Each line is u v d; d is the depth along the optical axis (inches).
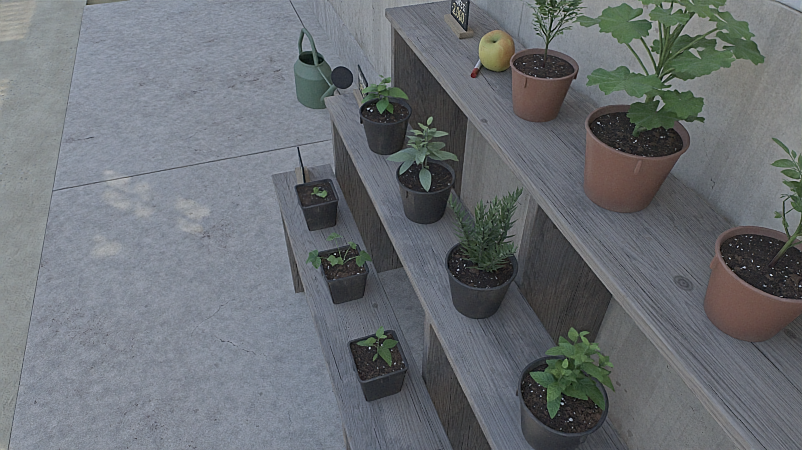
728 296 23.53
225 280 70.69
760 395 22.57
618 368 44.54
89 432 55.82
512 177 54.83
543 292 38.93
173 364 61.62
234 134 95.02
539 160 34.35
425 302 36.36
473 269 34.14
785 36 25.84
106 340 63.97
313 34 124.32
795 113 26.17
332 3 113.63
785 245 22.47
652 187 29.36
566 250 36.67
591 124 30.34
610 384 25.75
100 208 80.92
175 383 59.88
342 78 87.46
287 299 68.41
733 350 24.15
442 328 34.82
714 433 35.83
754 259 23.81
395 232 41.22
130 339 64.07
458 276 33.77
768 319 22.95
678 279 27.17
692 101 25.30
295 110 100.71
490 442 29.75
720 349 24.19
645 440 43.16
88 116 99.25
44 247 75.05
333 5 113.15
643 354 41.08
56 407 57.82
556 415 27.15
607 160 28.78
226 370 61.06
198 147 92.20
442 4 52.56
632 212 30.74
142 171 87.41
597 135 29.59
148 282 70.45
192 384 59.79
